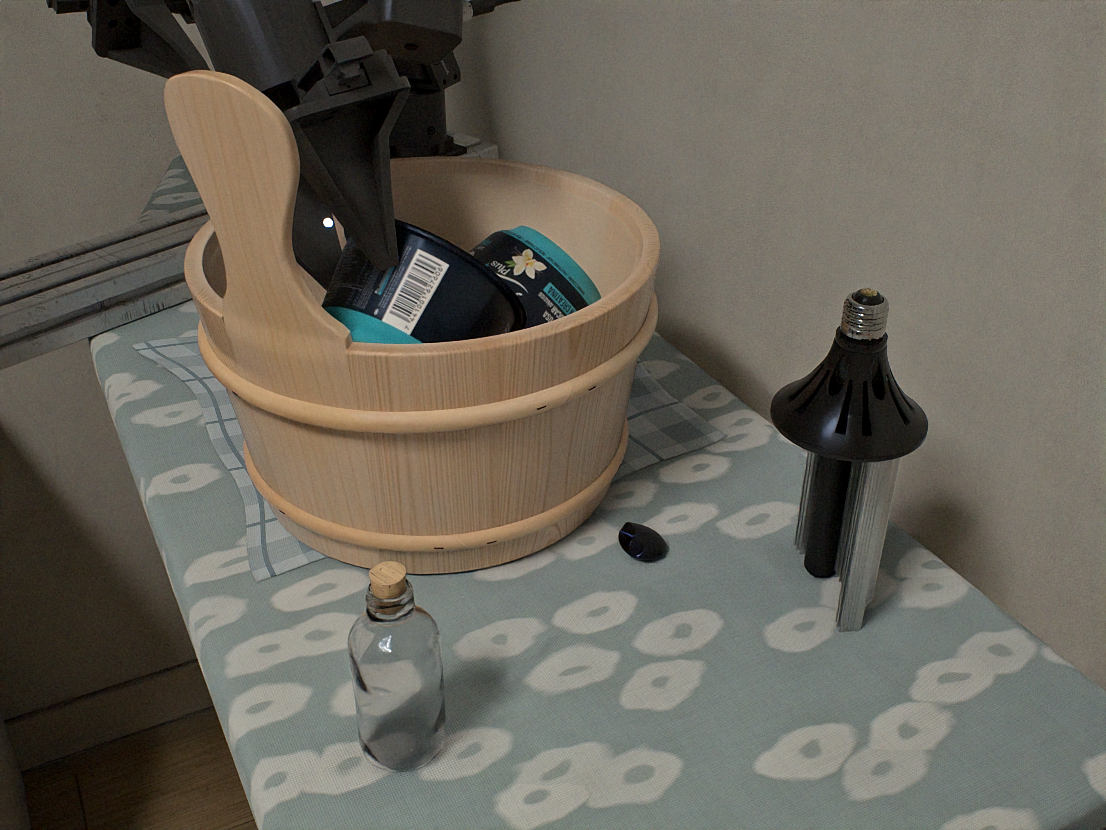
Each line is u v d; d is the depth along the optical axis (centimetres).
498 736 53.0
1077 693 55.6
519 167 72.8
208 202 50.5
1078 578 62.8
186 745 165.4
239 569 63.0
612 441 64.9
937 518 71.9
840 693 55.5
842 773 51.4
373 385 53.9
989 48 59.6
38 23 118.8
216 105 46.4
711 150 84.3
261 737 52.9
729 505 68.4
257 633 58.7
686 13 83.0
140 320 88.0
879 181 69.3
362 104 51.8
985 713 54.5
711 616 60.1
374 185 53.7
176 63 64.5
